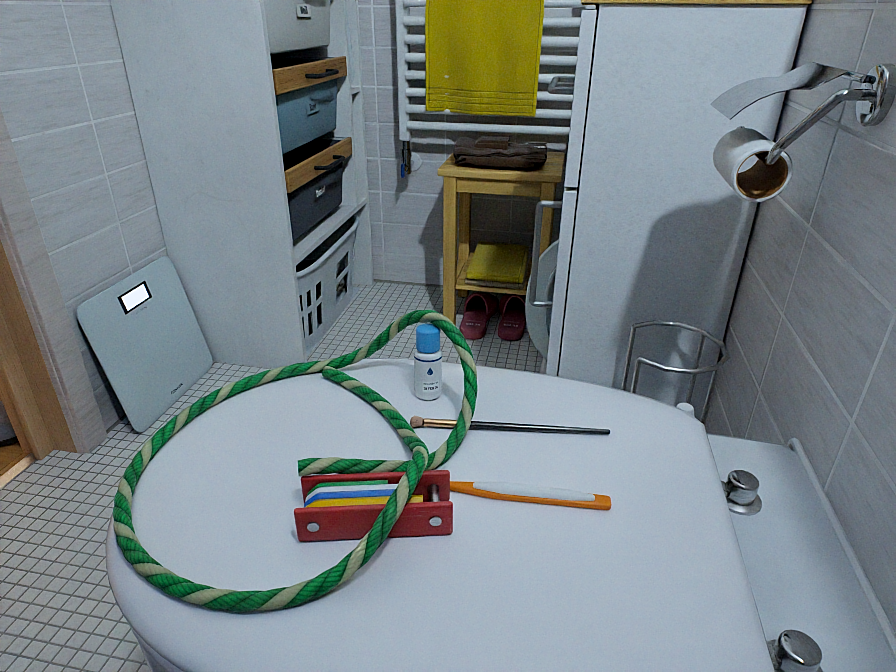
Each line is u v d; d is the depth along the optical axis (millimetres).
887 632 406
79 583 944
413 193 1831
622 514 430
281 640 349
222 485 456
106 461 1198
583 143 812
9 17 970
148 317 1315
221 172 1289
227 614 363
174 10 1152
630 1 697
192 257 1405
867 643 403
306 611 363
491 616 360
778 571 454
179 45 1181
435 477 427
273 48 1225
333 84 1526
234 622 359
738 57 705
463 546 404
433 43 1518
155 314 1336
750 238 803
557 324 913
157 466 482
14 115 995
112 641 859
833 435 520
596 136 776
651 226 815
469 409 501
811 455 558
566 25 1448
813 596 435
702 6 689
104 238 1218
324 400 555
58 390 1144
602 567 390
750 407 737
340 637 350
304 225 1455
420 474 412
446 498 437
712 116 739
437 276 1943
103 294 1203
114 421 1299
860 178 518
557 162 1543
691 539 412
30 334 1090
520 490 438
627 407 552
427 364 537
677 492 452
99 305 1191
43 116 1050
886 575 422
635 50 723
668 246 823
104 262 1225
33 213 1032
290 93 1300
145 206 1328
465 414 498
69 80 1096
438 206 1833
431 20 1493
